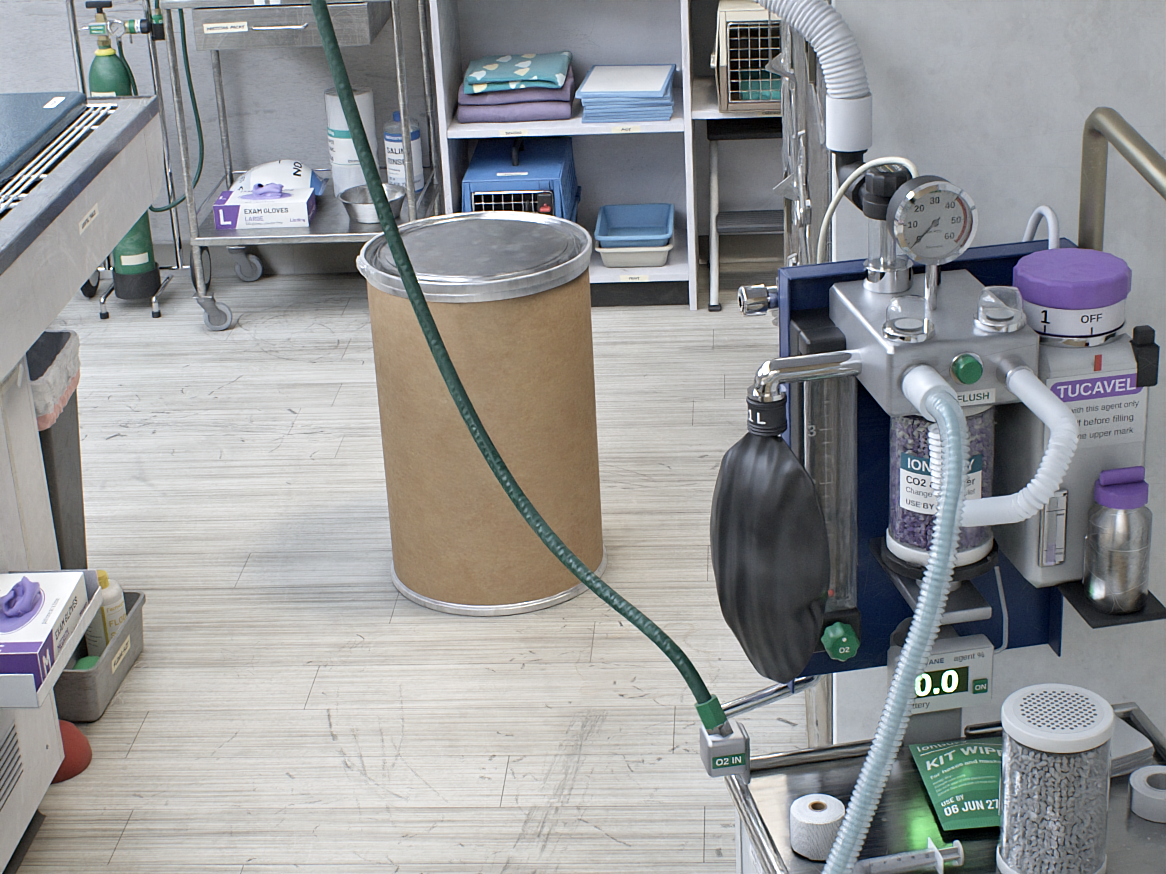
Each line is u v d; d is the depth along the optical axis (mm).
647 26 5483
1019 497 1537
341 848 3243
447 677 3715
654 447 4600
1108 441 1745
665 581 4013
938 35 1841
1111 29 1829
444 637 3850
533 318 3720
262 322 5464
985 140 1875
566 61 5353
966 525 1597
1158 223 1895
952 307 1704
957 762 1880
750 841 1887
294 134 5677
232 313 5539
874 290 1745
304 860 3218
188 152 5220
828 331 1752
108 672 3662
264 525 4328
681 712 3567
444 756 3474
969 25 1835
